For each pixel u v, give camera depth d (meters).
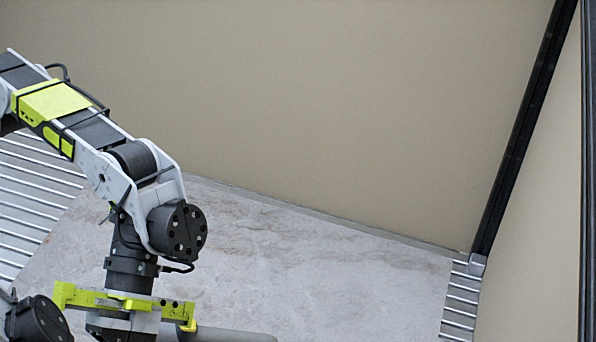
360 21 1.685
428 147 1.773
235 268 1.710
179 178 1.225
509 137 1.729
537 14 1.610
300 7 1.697
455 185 1.799
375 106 1.757
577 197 1.089
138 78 1.834
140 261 1.224
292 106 1.793
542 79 1.638
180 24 1.761
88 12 1.789
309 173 1.853
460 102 1.718
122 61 1.824
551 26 1.584
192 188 1.871
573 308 0.937
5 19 1.834
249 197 1.882
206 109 1.835
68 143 1.237
